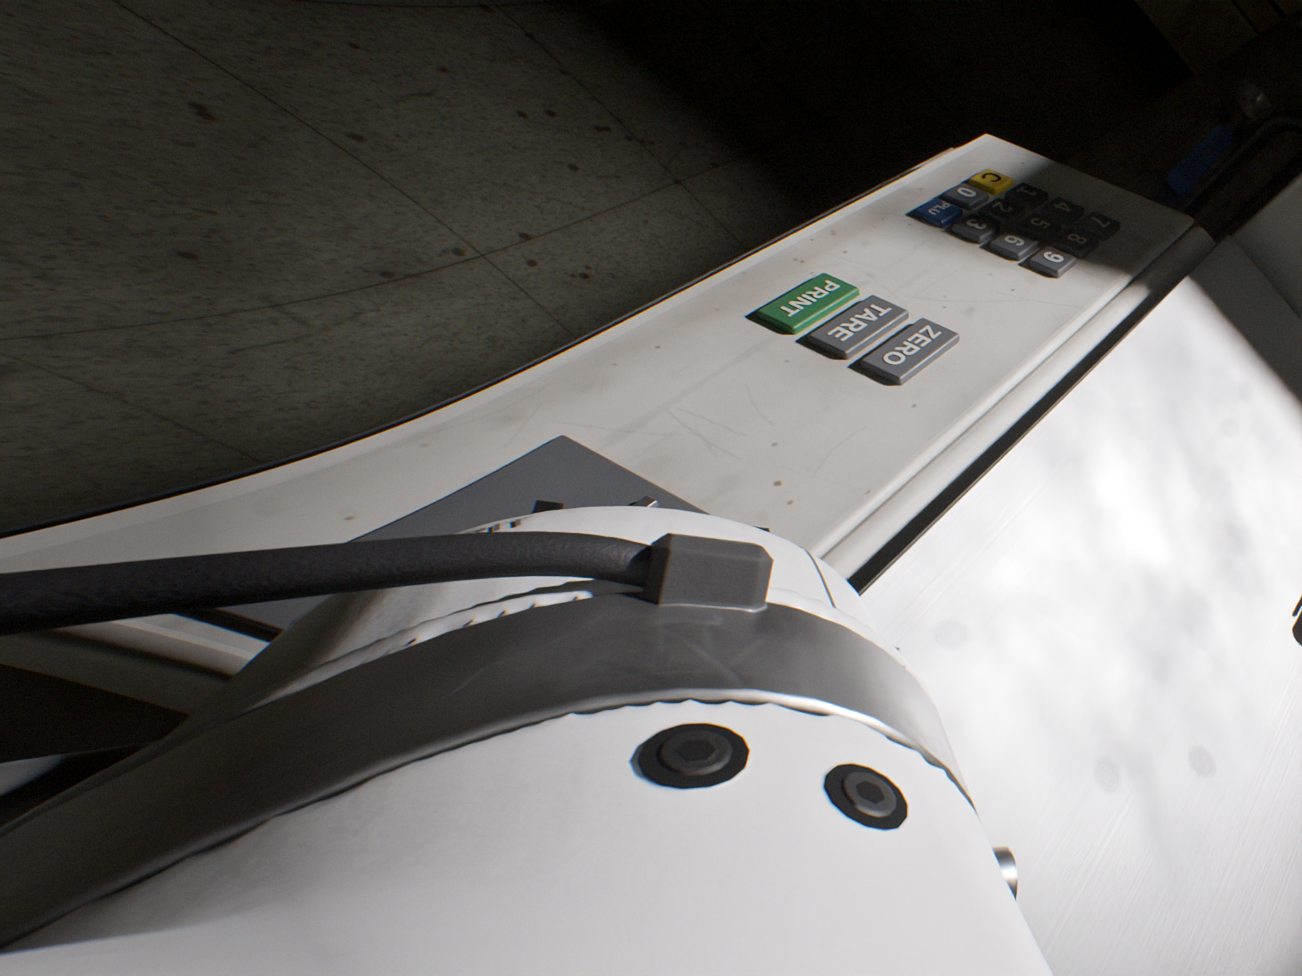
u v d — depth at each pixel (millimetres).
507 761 71
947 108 1830
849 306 342
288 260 1084
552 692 78
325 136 1156
